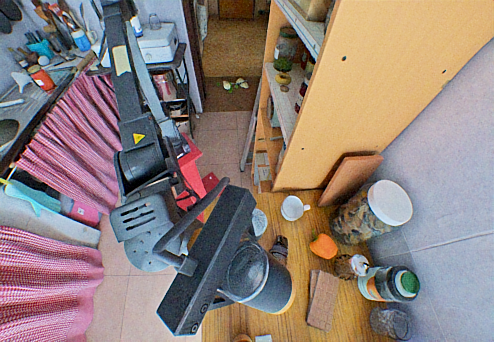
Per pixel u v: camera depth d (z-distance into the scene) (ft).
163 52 3.745
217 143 6.015
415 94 1.161
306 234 2.090
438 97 1.173
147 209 0.512
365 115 1.321
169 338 3.219
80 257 3.371
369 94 1.151
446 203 1.157
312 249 1.919
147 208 0.512
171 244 0.550
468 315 0.967
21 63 3.283
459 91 1.019
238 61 9.134
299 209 2.172
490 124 0.867
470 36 0.805
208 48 9.895
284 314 1.650
